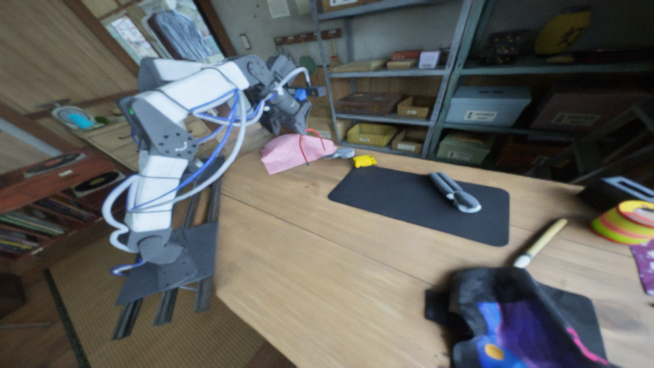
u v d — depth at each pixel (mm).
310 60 1834
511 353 287
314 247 480
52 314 1073
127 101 317
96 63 1488
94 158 1377
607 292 339
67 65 1392
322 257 456
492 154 1601
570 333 256
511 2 1051
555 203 497
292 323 358
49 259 1391
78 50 1404
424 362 298
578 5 963
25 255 1306
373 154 787
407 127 1947
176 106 334
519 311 313
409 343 317
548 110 1075
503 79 1314
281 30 1778
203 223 592
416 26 1313
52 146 1470
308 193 644
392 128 1971
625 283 346
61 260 1370
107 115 1634
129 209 355
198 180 745
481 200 529
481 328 295
